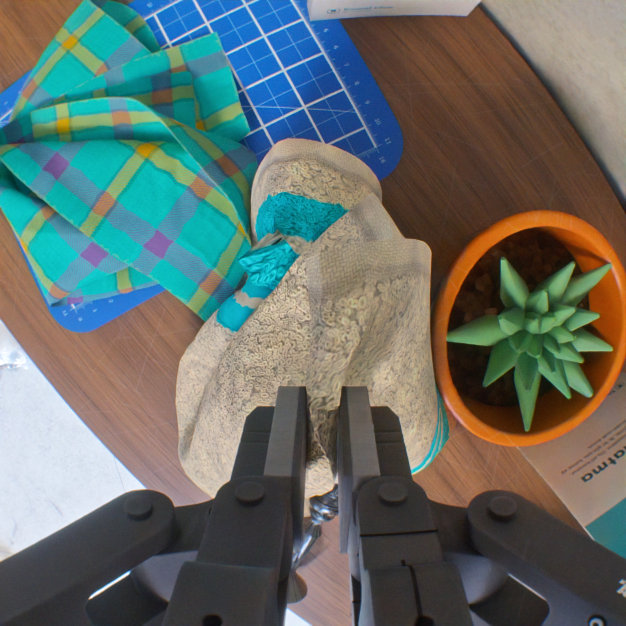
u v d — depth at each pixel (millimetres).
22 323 286
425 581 53
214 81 255
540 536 63
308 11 246
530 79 254
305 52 253
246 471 92
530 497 304
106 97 237
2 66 254
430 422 170
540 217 187
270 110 259
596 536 181
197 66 253
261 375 146
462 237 257
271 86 257
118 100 236
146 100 249
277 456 90
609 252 188
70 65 239
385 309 115
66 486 1108
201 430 194
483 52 252
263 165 190
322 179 163
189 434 261
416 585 52
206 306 267
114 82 243
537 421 214
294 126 261
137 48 242
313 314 109
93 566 60
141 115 242
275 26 250
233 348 157
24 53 253
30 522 1138
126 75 243
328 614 325
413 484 79
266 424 108
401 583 53
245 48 252
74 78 242
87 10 236
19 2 245
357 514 75
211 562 63
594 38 191
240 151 247
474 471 300
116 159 240
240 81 256
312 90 257
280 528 70
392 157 263
